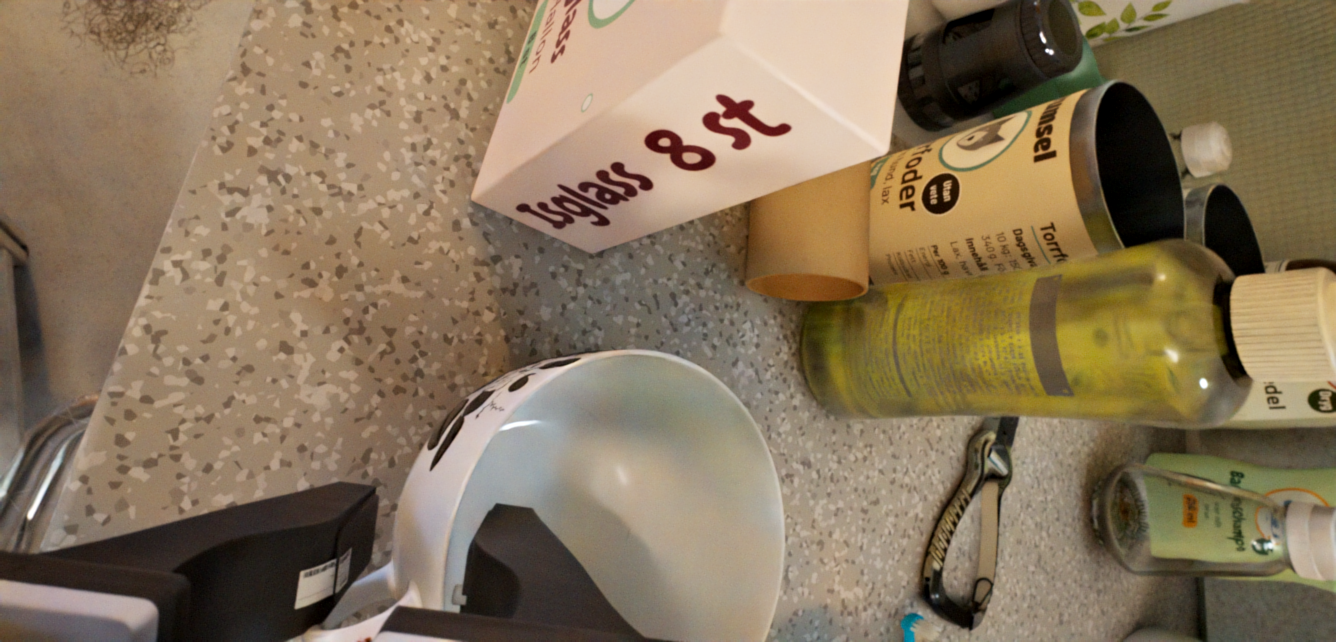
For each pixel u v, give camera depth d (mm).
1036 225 243
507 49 226
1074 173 230
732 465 192
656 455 214
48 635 76
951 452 332
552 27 205
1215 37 568
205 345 167
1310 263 476
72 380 836
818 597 269
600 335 230
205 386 166
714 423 190
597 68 158
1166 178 270
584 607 111
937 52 411
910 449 315
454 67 214
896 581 296
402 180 200
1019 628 343
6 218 723
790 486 269
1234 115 540
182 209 169
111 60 904
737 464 190
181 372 164
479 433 142
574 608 110
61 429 226
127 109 906
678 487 210
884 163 308
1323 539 319
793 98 125
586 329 228
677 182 168
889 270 297
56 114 864
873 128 134
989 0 437
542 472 207
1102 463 417
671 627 191
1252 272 314
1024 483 365
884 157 321
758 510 186
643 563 210
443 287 202
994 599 335
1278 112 517
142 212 900
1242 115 536
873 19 139
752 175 156
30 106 851
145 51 927
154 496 157
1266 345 170
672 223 192
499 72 223
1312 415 388
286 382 176
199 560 111
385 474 186
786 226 244
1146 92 601
